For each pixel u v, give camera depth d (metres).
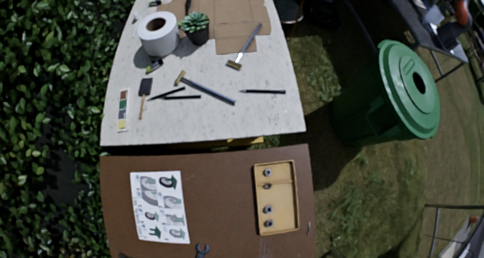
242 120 0.546
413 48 0.779
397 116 0.574
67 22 0.377
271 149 0.519
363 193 1.088
